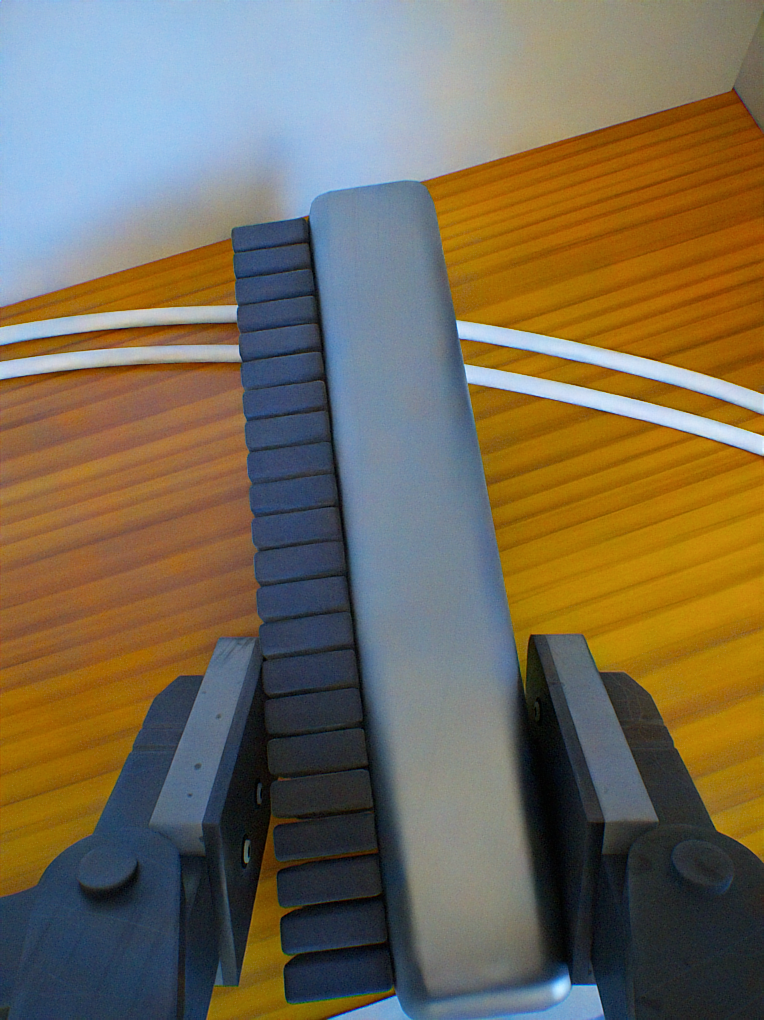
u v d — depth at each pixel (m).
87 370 0.154
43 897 0.069
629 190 0.161
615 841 0.078
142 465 0.146
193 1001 0.075
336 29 0.128
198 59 0.126
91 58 0.120
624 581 0.133
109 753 0.129
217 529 0.141
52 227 0.146
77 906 0.068
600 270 0.154
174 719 0.099
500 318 0.152
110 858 0.071
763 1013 0.058
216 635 0.134
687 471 0.139
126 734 0.129
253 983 0.116
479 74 0.145
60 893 0.069
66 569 0.140
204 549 0.140
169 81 0.128
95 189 0.142
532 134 0.162
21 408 0.152
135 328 0.156
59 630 0.136
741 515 0.136
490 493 0.140
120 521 0.142
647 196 0.160
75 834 0.125
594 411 0.144
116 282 0.160
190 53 0.124
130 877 0.069
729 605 0.131
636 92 0.160
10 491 0.146
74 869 0.072
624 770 0.084
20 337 0.155
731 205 0.158
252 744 0.096
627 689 0.104
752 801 0.120
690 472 0.139
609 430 0.143
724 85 0.166
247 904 0.092
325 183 0.157
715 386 0.141
